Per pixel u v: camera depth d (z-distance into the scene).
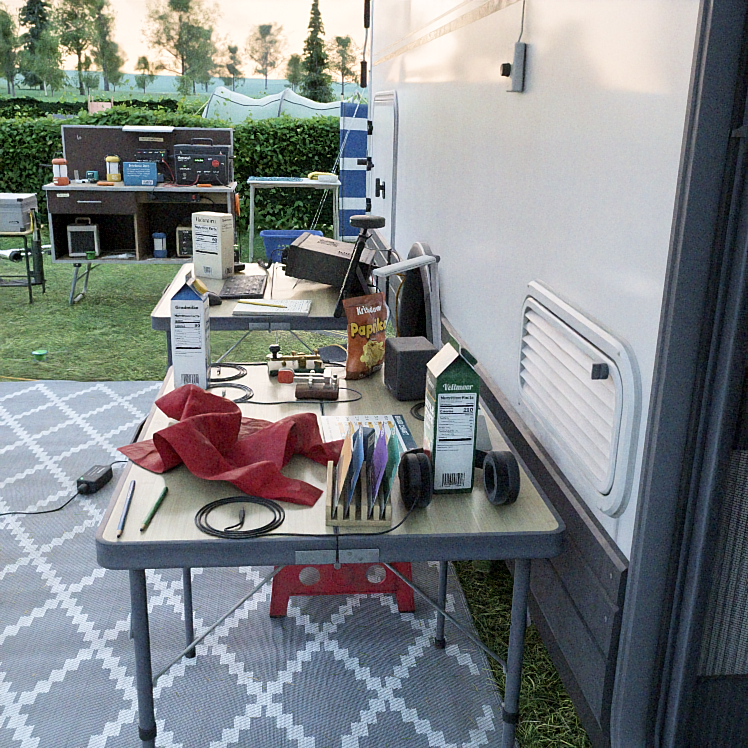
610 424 1.092
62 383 3.853
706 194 0.885
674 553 0.998
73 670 1.922
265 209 7.966
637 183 1.035
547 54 1.388
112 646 2.007
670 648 1.036
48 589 2.237
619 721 1.079
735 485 0.925
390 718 1.793
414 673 1.938
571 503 1.239
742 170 0.875
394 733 1.749
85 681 1.884
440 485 1.232
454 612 2.178
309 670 1.941
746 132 0.858
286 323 2.254
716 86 0.854
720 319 0.922
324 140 7.833
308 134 7.794
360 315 1.723
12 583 2.261
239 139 7.782
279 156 7.730
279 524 1.135
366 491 1.173
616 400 1.066
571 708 1.840
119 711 1.796
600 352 1.130
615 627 1.078
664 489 0.984
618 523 1.102
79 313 5.111
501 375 1.702
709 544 0.975
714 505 0.961
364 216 2.246
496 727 1.774
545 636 1.407
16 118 7.633
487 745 1.724
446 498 1.226
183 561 1.092
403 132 3.112
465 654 2.010
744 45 0.836
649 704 1.067
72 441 3.207
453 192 2.182
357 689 1.881
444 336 2.236
